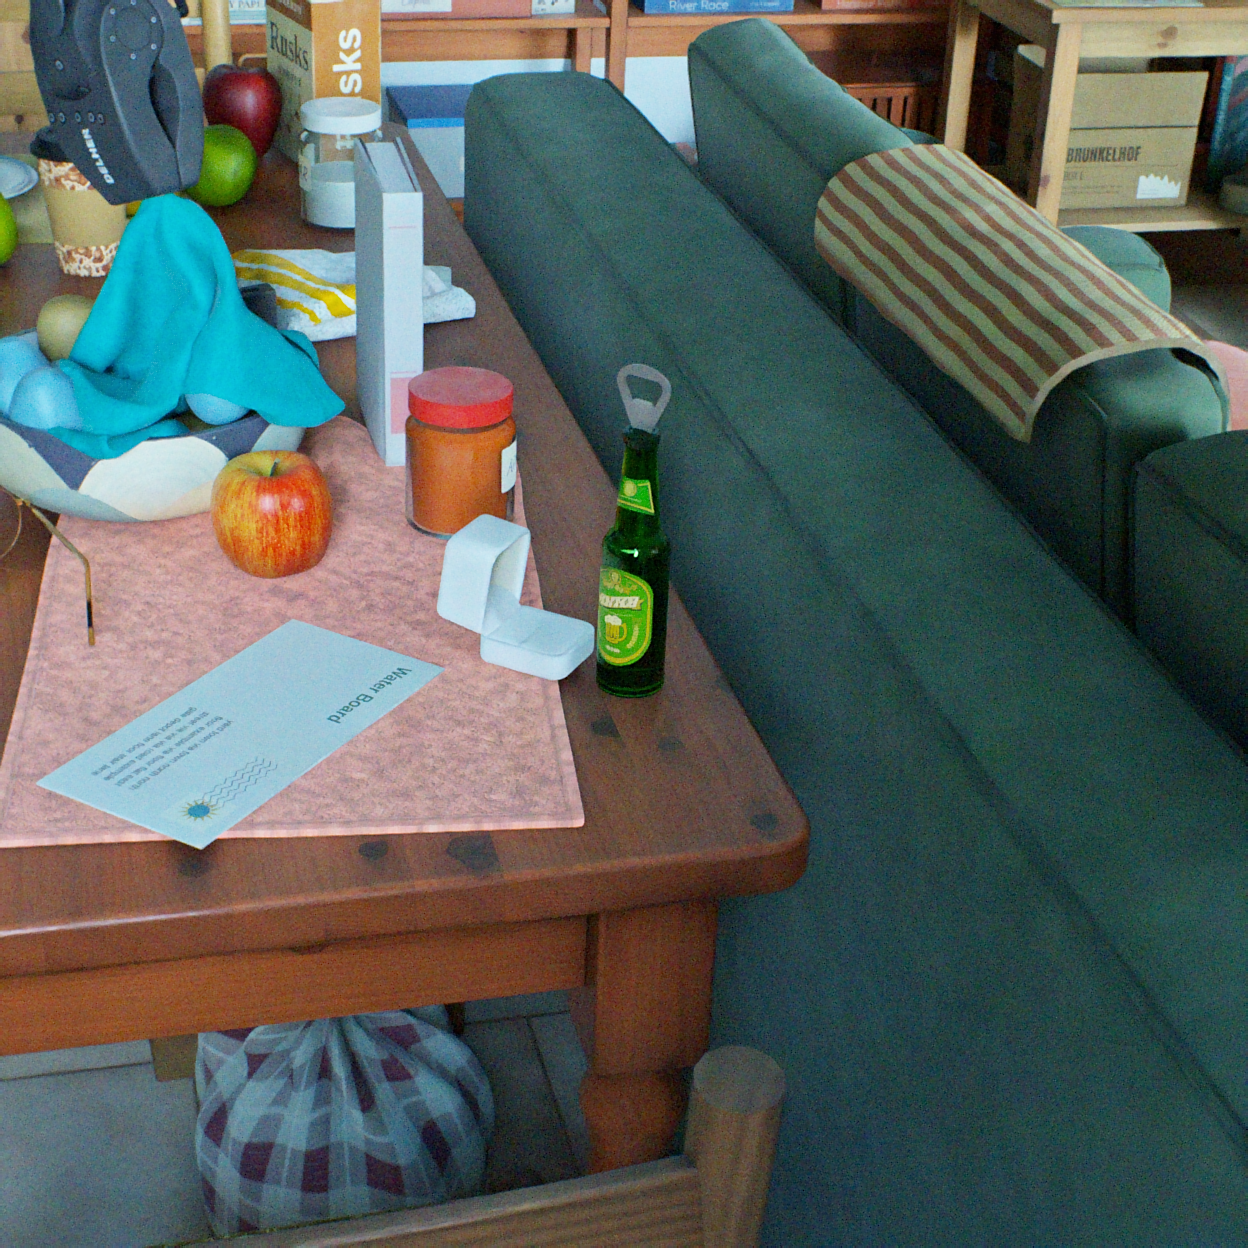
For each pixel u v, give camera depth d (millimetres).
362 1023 1800
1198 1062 936
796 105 1974
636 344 1727
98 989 1140
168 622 1303
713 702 1253
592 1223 763
